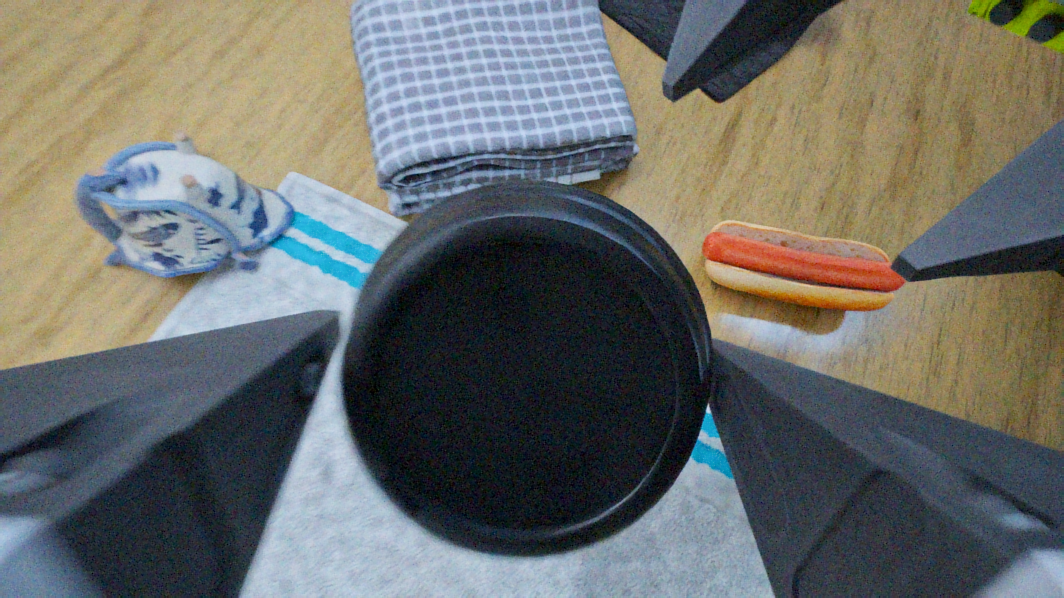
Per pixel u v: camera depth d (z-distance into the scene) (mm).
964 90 424
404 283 73
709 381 84
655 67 411
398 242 81
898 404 74
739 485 82
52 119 358
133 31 391
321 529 272
